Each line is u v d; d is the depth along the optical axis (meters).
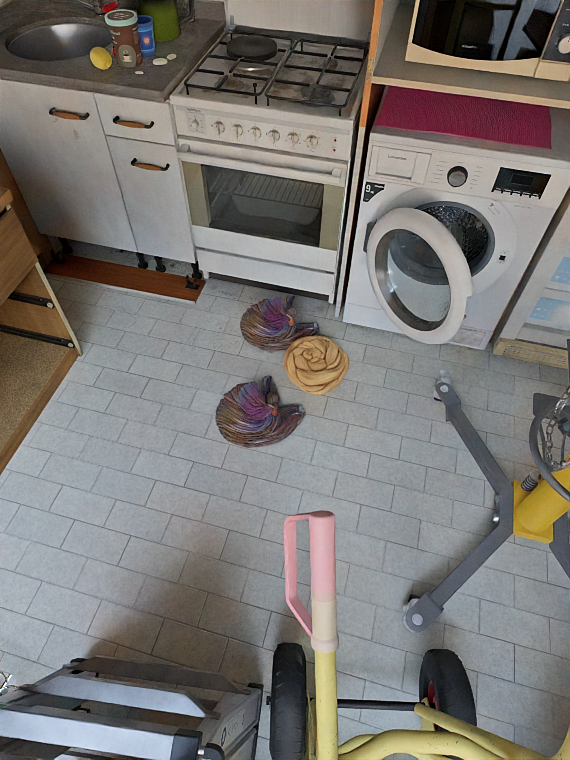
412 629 1.381
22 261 1.584
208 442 1.837
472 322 1.978
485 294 1.855
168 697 0.973
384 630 1.475
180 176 1.849
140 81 1.619
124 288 2.279
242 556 1.597
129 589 1.535
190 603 1.513
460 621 1.492
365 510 1.691
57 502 1.696
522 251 1.678
